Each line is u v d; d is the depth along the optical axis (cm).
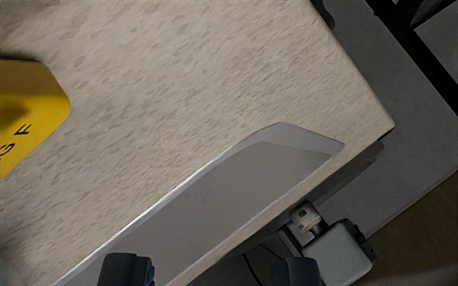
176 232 93.7
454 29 305.2
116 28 22.2
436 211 303.4
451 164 302.5
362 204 308.1
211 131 40.8
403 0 174.5
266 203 92.0
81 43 21.5
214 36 28.2
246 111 42.0
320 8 67.3
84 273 94.7
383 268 305.9
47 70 20.4
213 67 31.4
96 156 31.5
